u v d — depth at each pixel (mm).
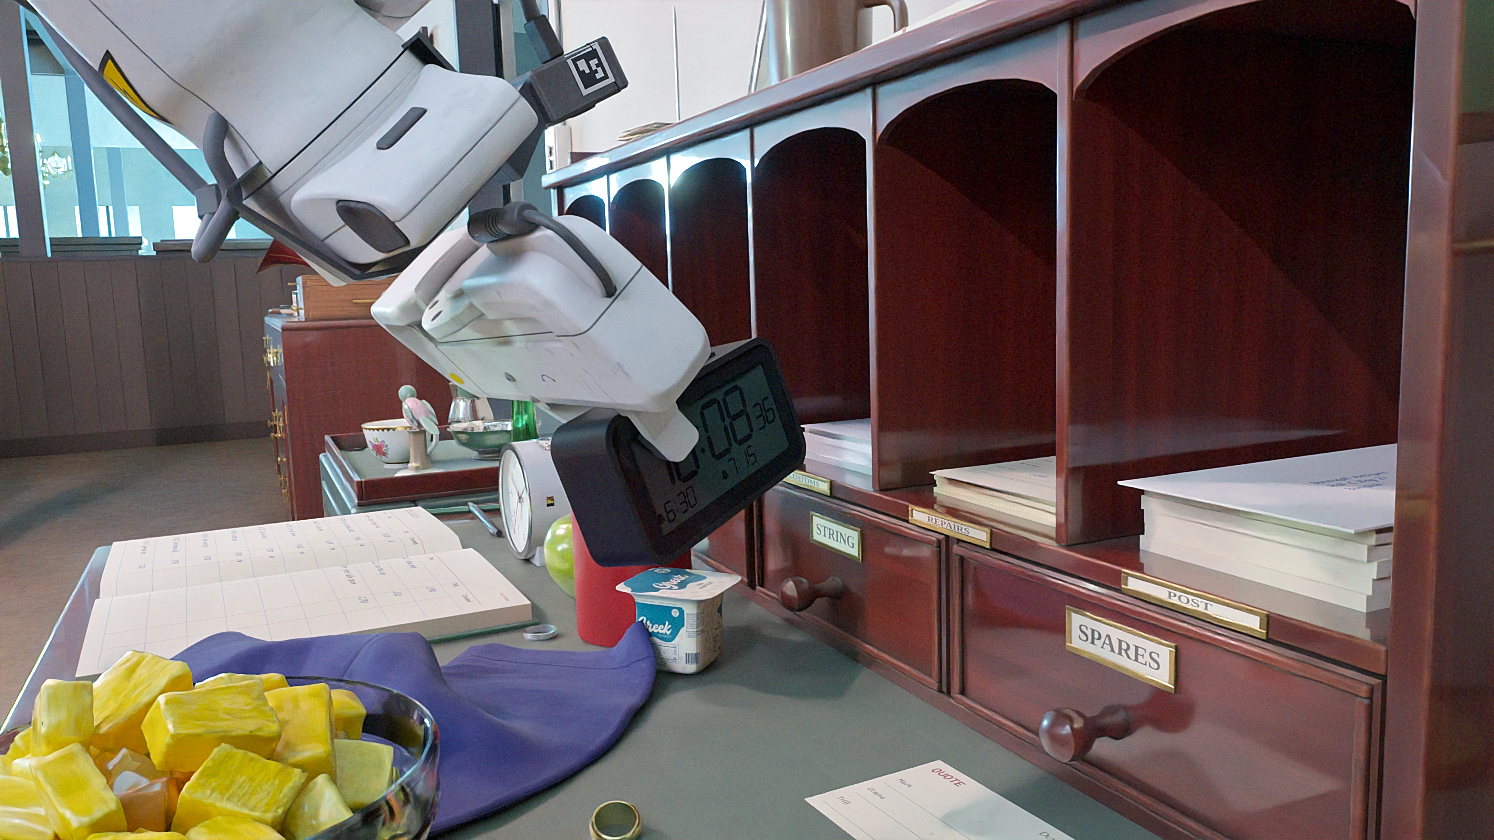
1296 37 514
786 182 758
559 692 606
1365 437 566
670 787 505
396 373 3280
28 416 7208
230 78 373
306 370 3173
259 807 320
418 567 850
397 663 562
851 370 795
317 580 821
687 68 1630
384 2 448
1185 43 488
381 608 750
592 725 567
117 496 5643
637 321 393
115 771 347
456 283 458
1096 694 472
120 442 7443
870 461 687
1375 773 357
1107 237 480
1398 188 557
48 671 692
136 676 365
